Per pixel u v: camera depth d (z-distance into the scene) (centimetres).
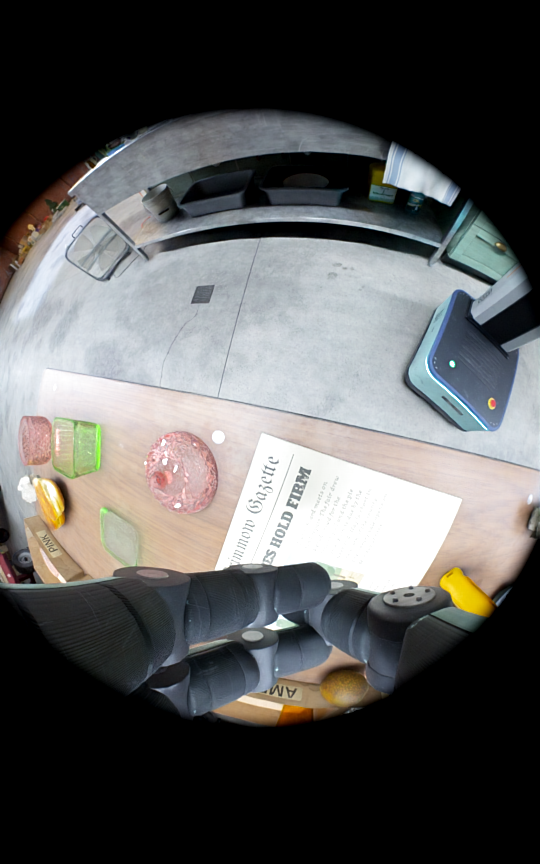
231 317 105.9
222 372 105.1
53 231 328.4
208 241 115.8
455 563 14.8
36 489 30.2
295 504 20.9
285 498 21.2
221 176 80.9
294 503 20.9
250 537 21.9
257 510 21.9
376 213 67.1
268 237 103.6
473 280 66.7
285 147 38.1
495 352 46.7
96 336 140.3
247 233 107.9
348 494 19.5
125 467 27.9
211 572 5.4
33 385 182.5
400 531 17.5
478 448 67.0
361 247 87.9
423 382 64.7
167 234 102.4
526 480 12.0
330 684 13.5
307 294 95.5
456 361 53.0
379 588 17.3
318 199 71.1
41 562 37.1
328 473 20.2
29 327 218.8
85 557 31.5
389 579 17.1
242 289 105.4
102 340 136.9
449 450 16.8
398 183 35.3
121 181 51.7
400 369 81.7
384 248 84.1
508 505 12.9
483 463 15.1
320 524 20.0
